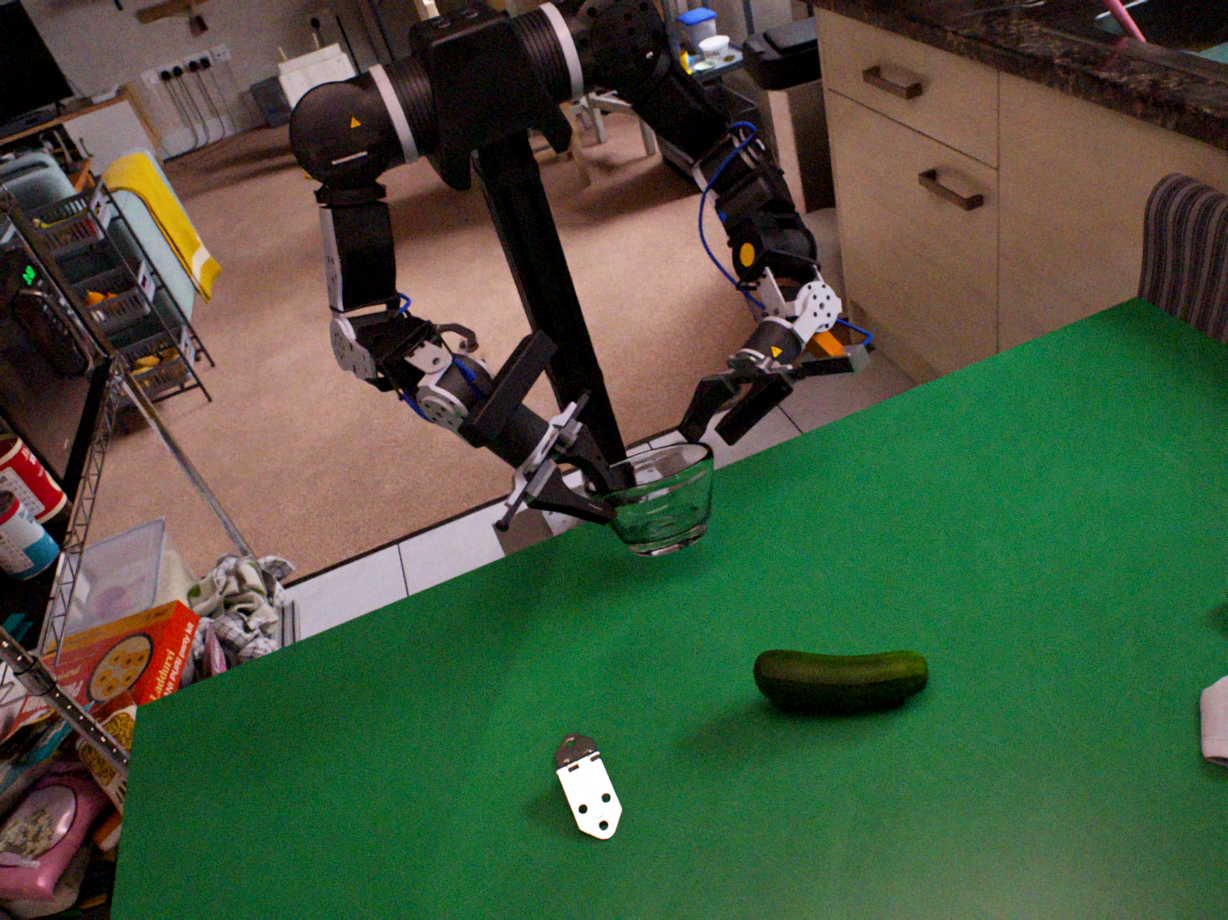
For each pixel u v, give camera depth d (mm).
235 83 5633
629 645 937
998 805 724
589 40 975
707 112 1068
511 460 900
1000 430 1042
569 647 955
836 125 2089
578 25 968
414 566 2237
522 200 1056
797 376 949
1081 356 1104
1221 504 890
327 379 3051
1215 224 1124
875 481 1029
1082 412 1032
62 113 5182
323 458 2696
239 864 851
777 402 966
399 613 1054
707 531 1034
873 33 1789
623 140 4042
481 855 800
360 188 971
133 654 1598
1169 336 1093
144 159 3436
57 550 1326
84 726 1218
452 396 864
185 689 1044
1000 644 833
